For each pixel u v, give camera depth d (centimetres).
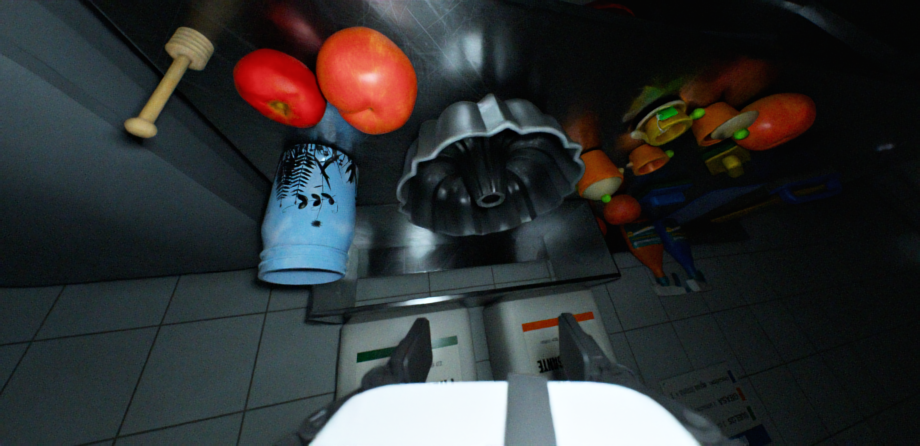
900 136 53.9
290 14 18.5
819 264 106.1
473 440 5.4
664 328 75.2
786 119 31.8
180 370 48.0
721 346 76.5
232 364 50.0
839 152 56.7
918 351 94.0
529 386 6.8
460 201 44.7
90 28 21.5
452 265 68.5
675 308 79.5
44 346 45.6
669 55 26.7
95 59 20.3
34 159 19.3
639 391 8.6
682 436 5.4
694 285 74.0
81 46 19.5
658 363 69.5
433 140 24.8
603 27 22.9
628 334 71.7
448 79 25.3
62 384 43.9
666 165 49.5
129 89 22.7
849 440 70.9
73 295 49.8
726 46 27.3
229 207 33.9
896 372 86.7
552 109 31.2
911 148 61.1
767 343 80.8
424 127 26.3
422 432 5.7
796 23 109.3
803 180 63.1
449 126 23.1
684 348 73.5
